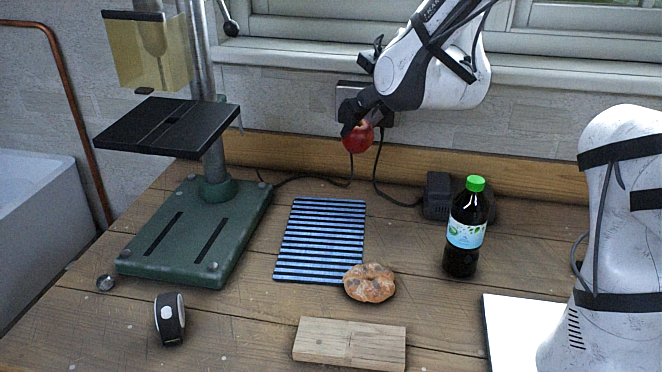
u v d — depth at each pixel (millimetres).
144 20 675
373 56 882
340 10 1089
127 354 743
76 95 1236
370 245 962
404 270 903
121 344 759
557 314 798
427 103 676
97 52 1155
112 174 1359
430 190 1008
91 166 1333
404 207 1073
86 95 1230
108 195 1407
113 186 1384
